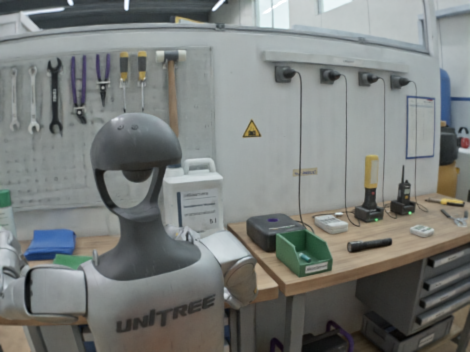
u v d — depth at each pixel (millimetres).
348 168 1551
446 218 1320
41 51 1090
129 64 1186
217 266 500
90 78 1166
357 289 1565
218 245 538
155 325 428
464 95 2937
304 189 1496
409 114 1618
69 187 1185
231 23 9823
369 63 1470
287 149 1442
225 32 1317
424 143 1680
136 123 413
